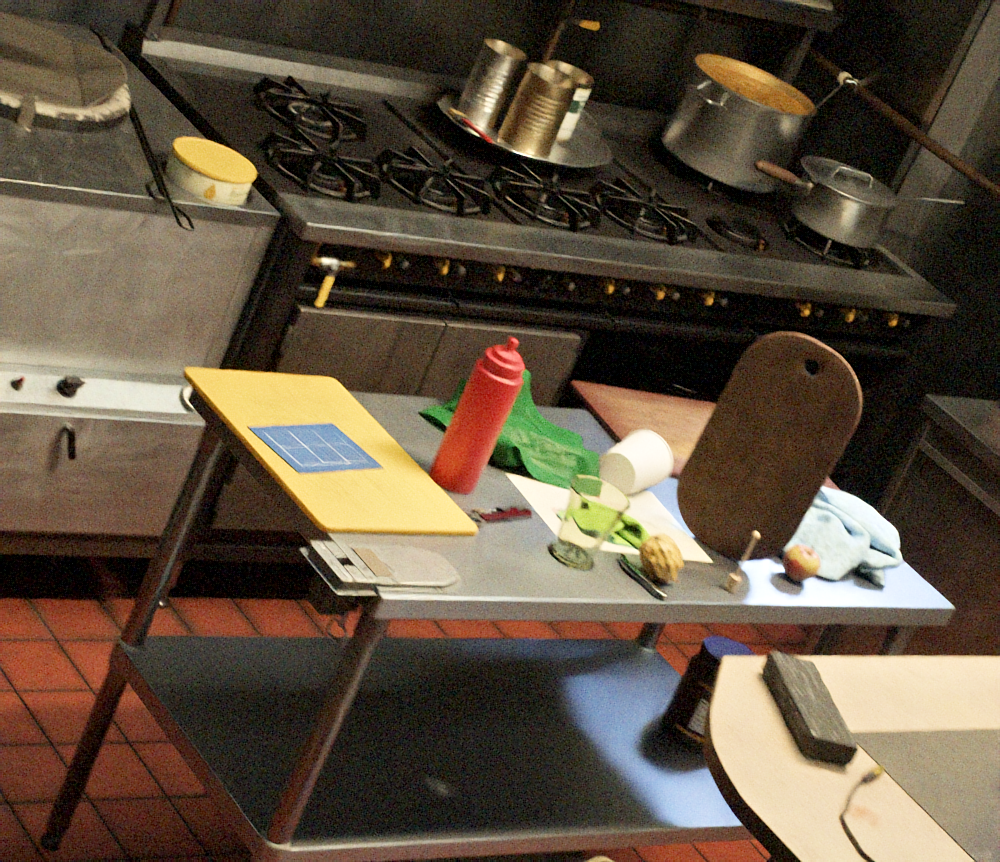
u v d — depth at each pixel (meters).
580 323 5.600
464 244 5.281
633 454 4.487
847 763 3.318
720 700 3.351
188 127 5.312
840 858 3.116
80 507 5.106
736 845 5.519
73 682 5.091
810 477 4.369
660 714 4.955
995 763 3.492
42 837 4.601
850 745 3.306
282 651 4.623
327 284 5.160
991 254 6.345
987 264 6.352
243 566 5.753
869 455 6.348
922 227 6.511
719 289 5.741
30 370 4.952
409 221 5.267
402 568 3.945
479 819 4.390
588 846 4.503
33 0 5.590
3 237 4.787
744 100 6.155
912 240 6.531
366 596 3.898
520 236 5.442
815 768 3.289
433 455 4.368
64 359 5.009
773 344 4.345
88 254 4.906
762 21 6.656
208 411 4.237
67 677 5.099
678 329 5.768
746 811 3.145
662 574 4.249
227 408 4.194
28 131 4.962
